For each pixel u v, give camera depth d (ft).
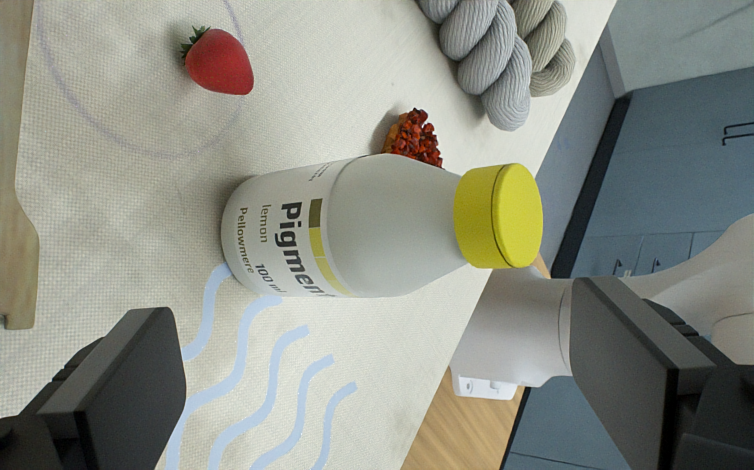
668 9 10.277
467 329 2.306
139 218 0.731
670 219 8.306
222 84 0.764
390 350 1.114
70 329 0.661
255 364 0.862
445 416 2.352
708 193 8.356
